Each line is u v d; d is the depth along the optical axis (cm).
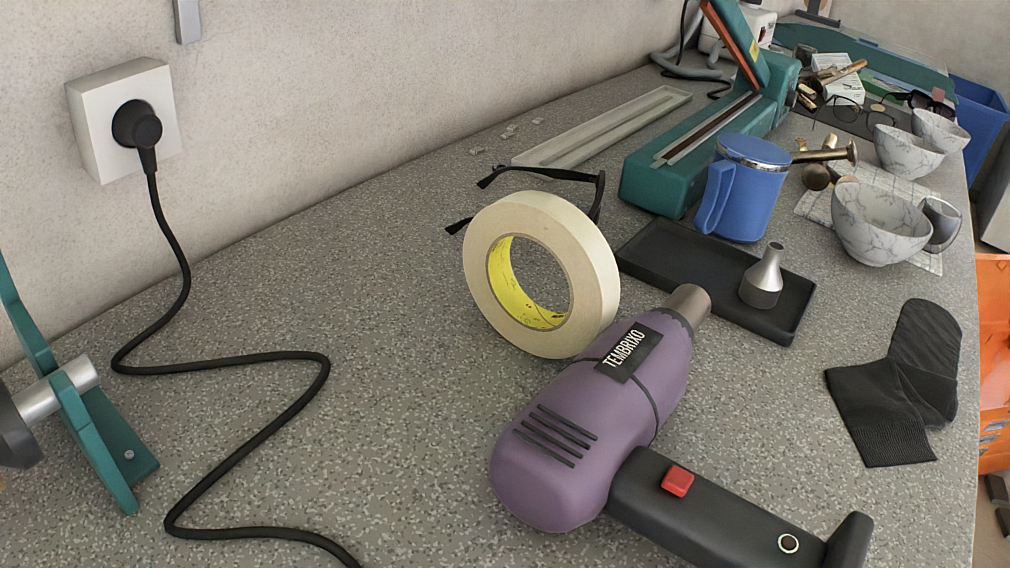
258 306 51.5
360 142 69.8
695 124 78.6
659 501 32.0
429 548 34.6
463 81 80.4
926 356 51.6
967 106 245.6
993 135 243.6
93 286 48.3
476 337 50.5
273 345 47.7
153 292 51.8
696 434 43.3
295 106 59.8
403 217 65.2
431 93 76.3
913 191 84.3
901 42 309.8
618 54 114.8
